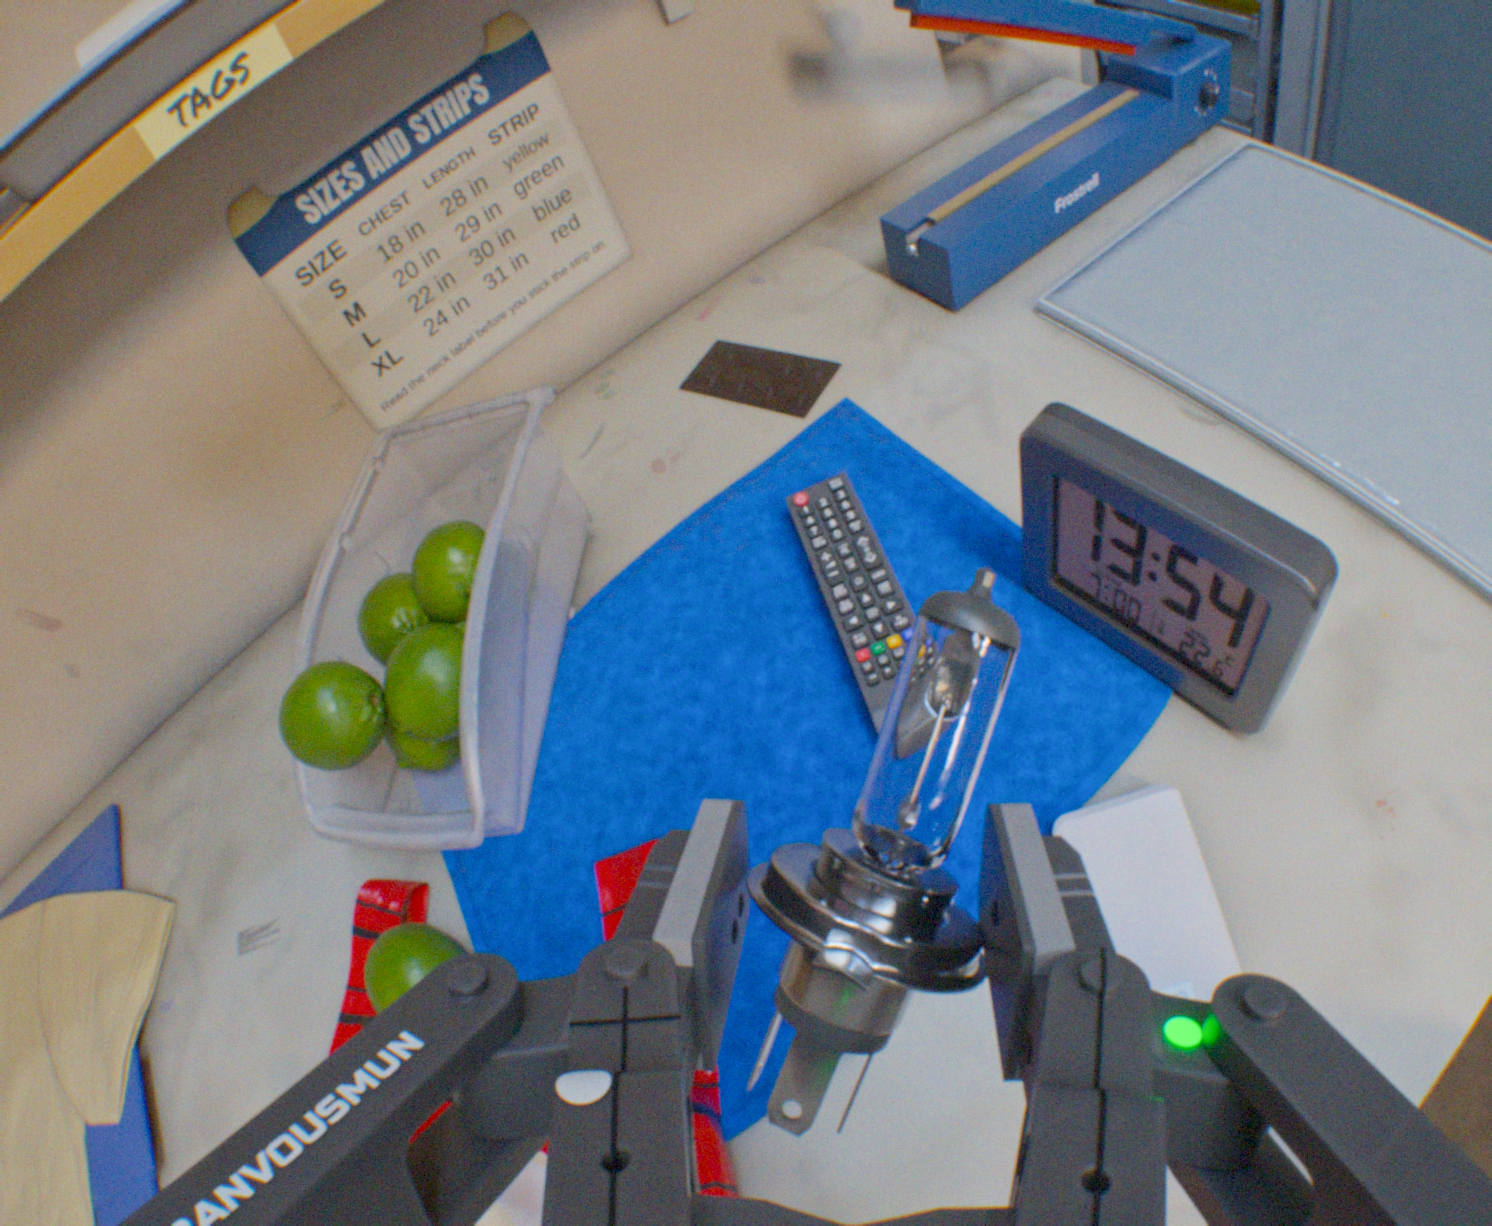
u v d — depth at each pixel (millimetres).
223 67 250
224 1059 438
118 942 499
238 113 459
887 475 558
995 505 521
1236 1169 72
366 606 491
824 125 746
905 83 767
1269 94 1538
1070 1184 53
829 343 667
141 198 446
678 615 540
